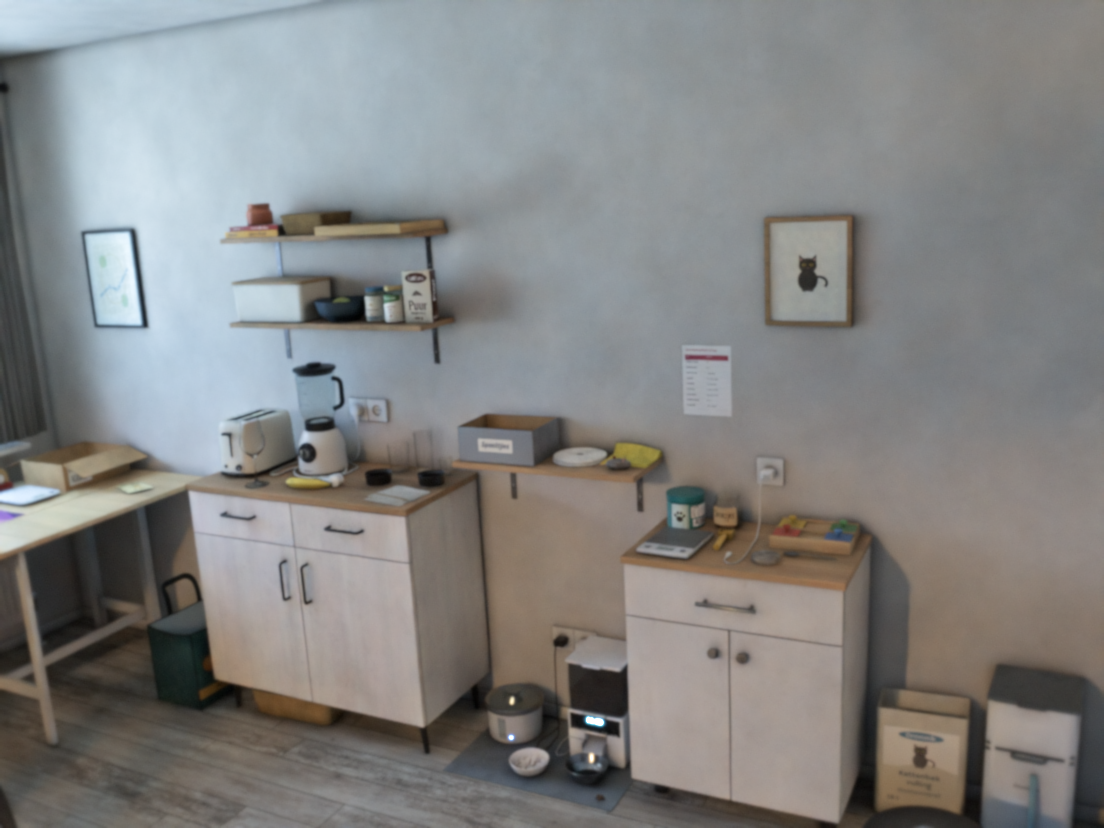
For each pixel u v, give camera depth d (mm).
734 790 2842
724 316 2972
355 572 3244
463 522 3409
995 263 2614
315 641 3391
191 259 3861
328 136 3459
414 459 3587
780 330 2906
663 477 3170
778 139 2794
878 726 2850
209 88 3647
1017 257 2588
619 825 2918
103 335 4171
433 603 3270
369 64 3326
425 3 3187
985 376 2684
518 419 3322
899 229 2703
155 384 4093
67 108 3991
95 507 3705
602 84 2986
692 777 2895
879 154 2685
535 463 3124
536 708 3366
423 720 3254
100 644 4311
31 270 4289
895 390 2797
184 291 3912
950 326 2697
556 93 3056
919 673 2936
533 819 2968
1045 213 2537
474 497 3464
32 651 3428
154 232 3918
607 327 3146
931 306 2708
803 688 2683
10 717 3712
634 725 2945
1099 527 2635
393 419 3591
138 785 3237
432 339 3445
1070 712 2541
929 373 2747
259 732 3534
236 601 3521
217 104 3646
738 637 2736
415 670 3220
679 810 2973
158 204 3878
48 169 4113
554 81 3051
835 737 2671
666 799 3032
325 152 3479
